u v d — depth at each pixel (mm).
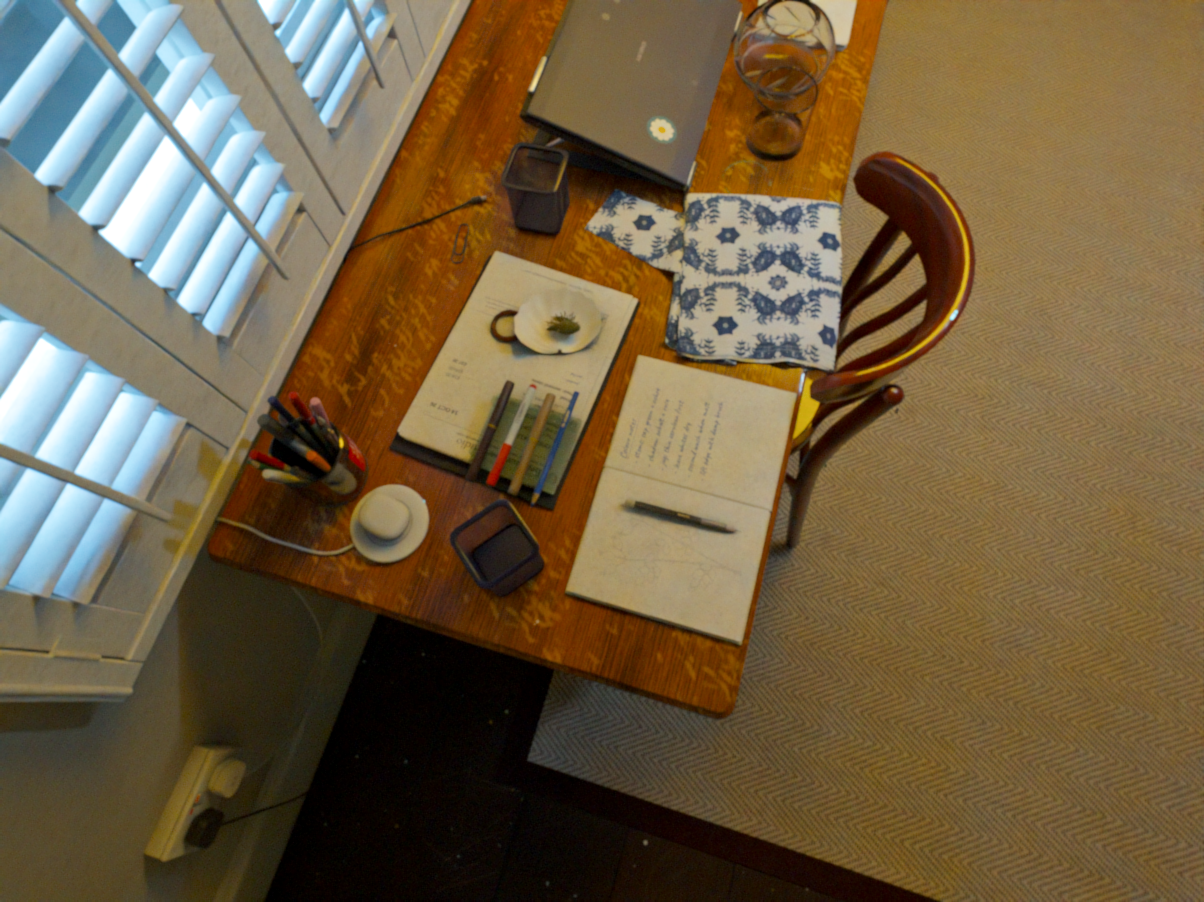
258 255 870
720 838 1393
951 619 1518
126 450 729
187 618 982
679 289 1000
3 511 673
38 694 709
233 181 779
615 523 890
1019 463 1632
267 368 944
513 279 1016
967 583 1543
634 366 973
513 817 1429
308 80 919
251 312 886
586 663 840
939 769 1418
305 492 854
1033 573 1544
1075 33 2081
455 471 928
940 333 876
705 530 881
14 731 759
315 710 1406
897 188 1006
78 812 880
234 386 885
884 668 1490
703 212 1039
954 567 1556
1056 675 1469
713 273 1008
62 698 744
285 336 967
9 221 573
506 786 1449
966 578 1547
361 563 896
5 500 723
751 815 1405
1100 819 1377
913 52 2088
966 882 1350
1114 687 1457
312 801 1457
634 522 889
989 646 1495
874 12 1187
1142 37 2062
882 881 1355
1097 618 1505
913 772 1418
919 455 1650
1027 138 1957
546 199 980
